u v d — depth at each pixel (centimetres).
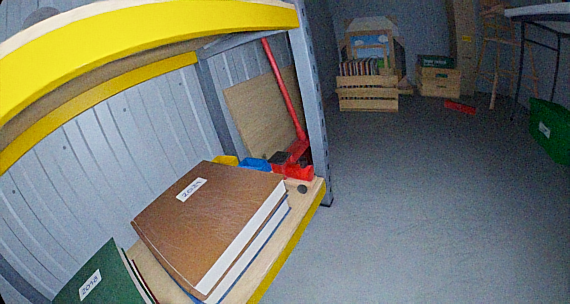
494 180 41.8
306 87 40.1
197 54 50.3
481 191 41.2
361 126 100.6
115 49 9.2
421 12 117.6
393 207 49.9
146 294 21.2
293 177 47.4
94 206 30.0
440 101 112.8
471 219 35.5
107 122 33.0
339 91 120.0
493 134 62.9
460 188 46.2
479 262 24.7
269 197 37.0
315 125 44.1
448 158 60.4
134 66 31.7
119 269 21.5
